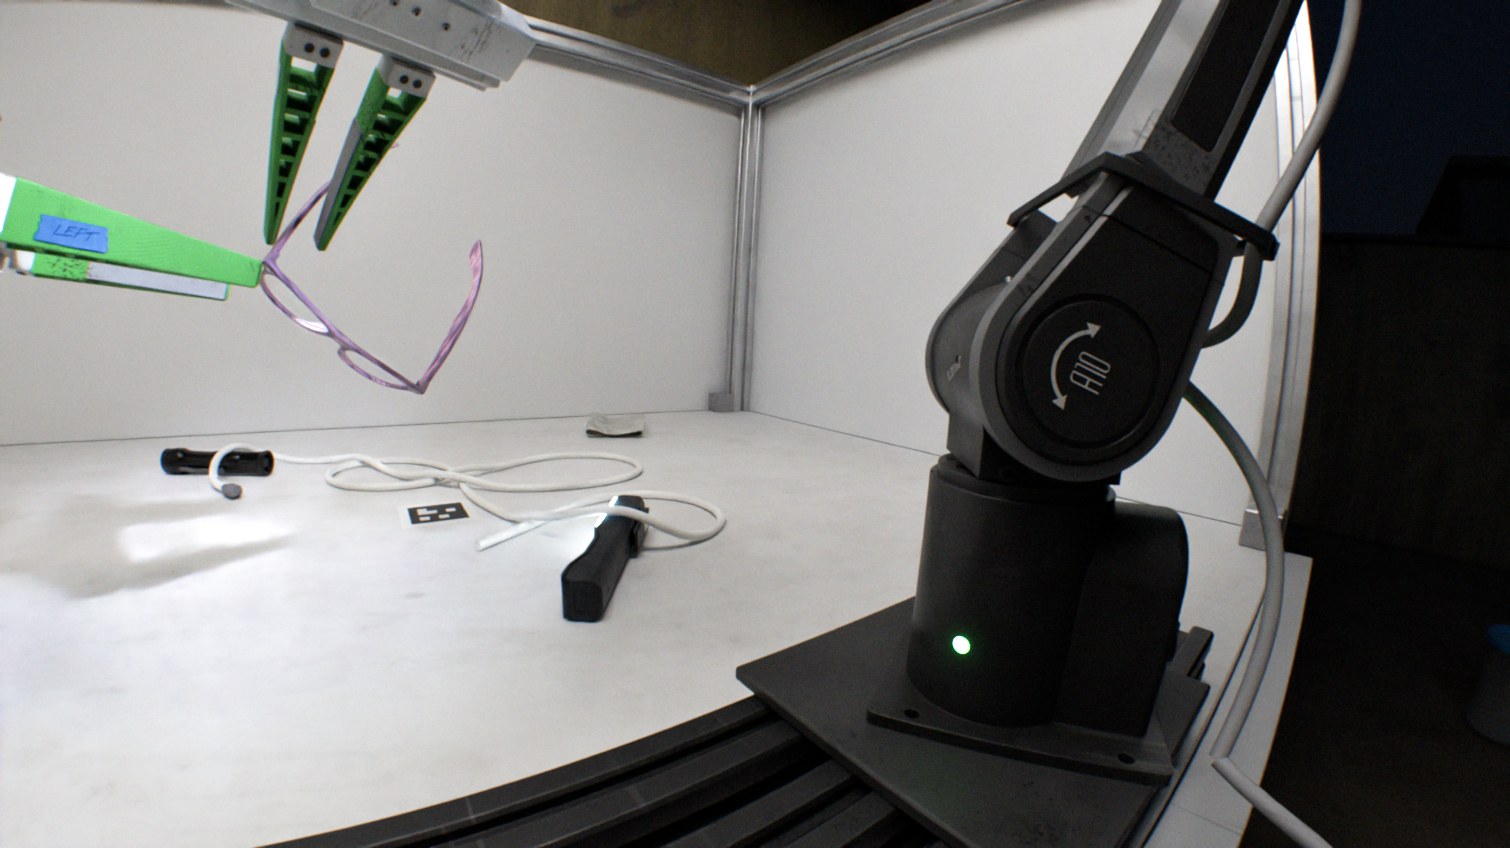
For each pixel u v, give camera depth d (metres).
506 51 0.208
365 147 0.245
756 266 1.142
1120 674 0.156
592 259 0.965
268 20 0.579
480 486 0.513
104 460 0.451
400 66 0.222
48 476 0.370
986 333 0.142
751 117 1.081
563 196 0.914
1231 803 0.164
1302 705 1.284
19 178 0.110
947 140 0.769
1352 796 0.901
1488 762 0.838
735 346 1.143
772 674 0.202
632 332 1.034
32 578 0.209
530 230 0.889
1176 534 0.154
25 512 0.285
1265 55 0.137
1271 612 0.136
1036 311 0.138
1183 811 0.165
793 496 0.570
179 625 0.218
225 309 0.621
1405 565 2.239
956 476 0.175
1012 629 0.161
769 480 0.628
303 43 0.183
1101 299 0.137
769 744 0.171
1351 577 2.161
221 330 0.621
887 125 0.854
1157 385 0.138
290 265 0.670
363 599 0.285
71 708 0.138
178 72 0.519
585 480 0.580
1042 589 0.158
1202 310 0.136
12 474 0.352
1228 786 0.173
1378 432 2.602
